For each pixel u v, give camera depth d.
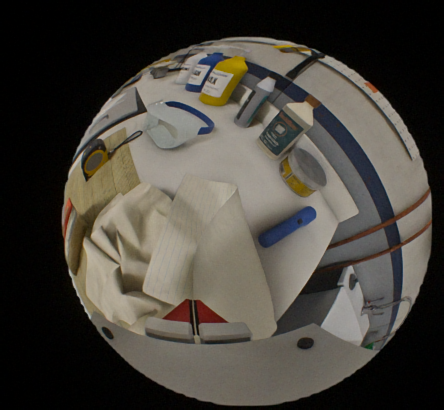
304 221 0.292
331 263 0.545
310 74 0.219
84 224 0.105
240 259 0.187
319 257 0.321
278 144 0.319
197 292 0.113
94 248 0.104
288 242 0.291
